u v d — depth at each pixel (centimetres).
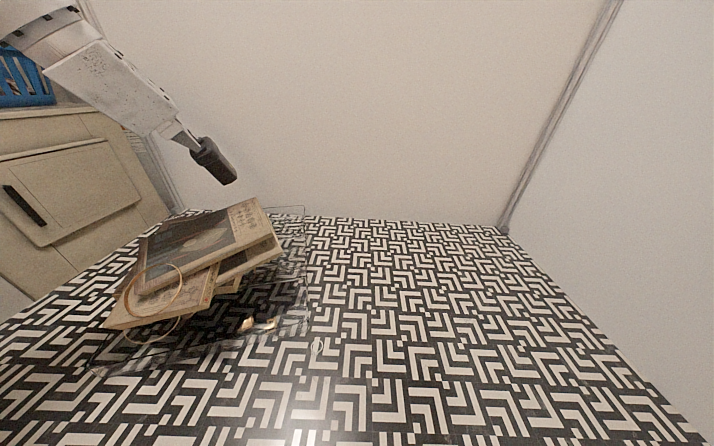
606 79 40.9
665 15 33.2
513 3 40.5
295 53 45.1
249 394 28.3
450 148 55.6
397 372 31.6
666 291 31.4
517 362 33.8
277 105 50.6
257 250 33.6
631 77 37.0
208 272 29.3
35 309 36.3
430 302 42.4
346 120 52.2
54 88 143.1
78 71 19.7
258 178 60.9
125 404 26.7
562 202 48.5
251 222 34.0
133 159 130.9
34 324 34.2
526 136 53.8
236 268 31.4
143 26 43.0
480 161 57.5
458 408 28.4
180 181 61.7
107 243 120.3
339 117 51.8
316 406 27.6
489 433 26.5
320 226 62.8
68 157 99.9
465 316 40.2
